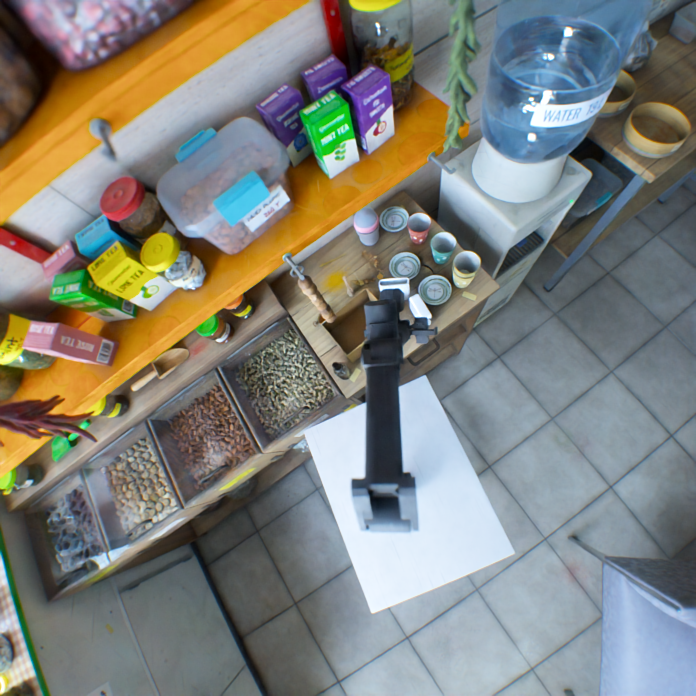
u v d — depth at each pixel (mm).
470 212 1001
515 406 1624
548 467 1519
